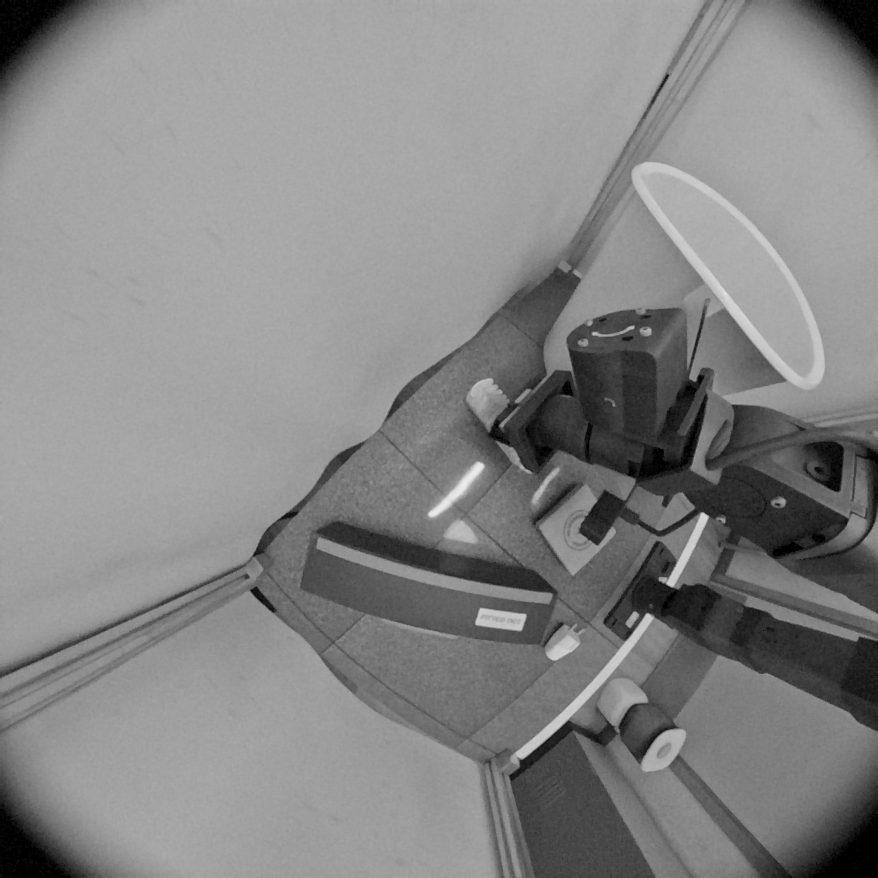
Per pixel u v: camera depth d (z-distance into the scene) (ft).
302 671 0.722
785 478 0.175
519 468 1.069
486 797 0.587
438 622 0.709
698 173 0.480
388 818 0.372
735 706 1.435
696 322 0.380
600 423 0.426
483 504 1.032
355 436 0.940
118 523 0.246
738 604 0.461
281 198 0.192
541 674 0.880
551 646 0.860
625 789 1.451
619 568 0.996
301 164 0.180
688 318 0.391
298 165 0.178
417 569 0.732
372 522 0.995
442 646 0.900
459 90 0.188
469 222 0.471
